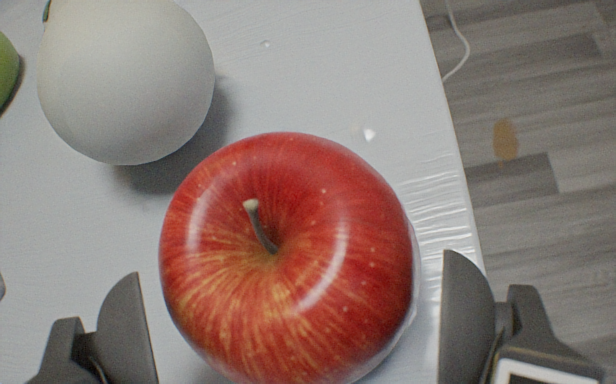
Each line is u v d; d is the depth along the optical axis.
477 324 0.094
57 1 0.218
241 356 0.100
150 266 0.195
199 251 0.111
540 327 0.083
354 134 0.186
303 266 0.100
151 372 0.090
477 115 0.976
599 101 0.892
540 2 1.030
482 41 1.042
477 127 0.966
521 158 0.907
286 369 0.099
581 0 0.995
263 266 0.113
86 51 0.145
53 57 0.148
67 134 0.160
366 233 0.100
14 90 0.293
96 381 0.077
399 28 0.200
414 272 0.113
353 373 0.109
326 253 0.099
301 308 0.096
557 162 0.878
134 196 0.213
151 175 0.215
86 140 0.159
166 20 0.157
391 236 0.104
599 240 0.796
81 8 0.153
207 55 0.175
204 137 0.212
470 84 1.010
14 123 0.276
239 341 0.099
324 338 0.096
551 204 0.853
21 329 0.208
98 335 0.098
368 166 0.117
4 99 0.283
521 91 0.962
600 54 0.929
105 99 0.149
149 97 0.154
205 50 0.174
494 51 1.021
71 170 0.237
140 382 0.090
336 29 0.211
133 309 0.095
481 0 1.064
